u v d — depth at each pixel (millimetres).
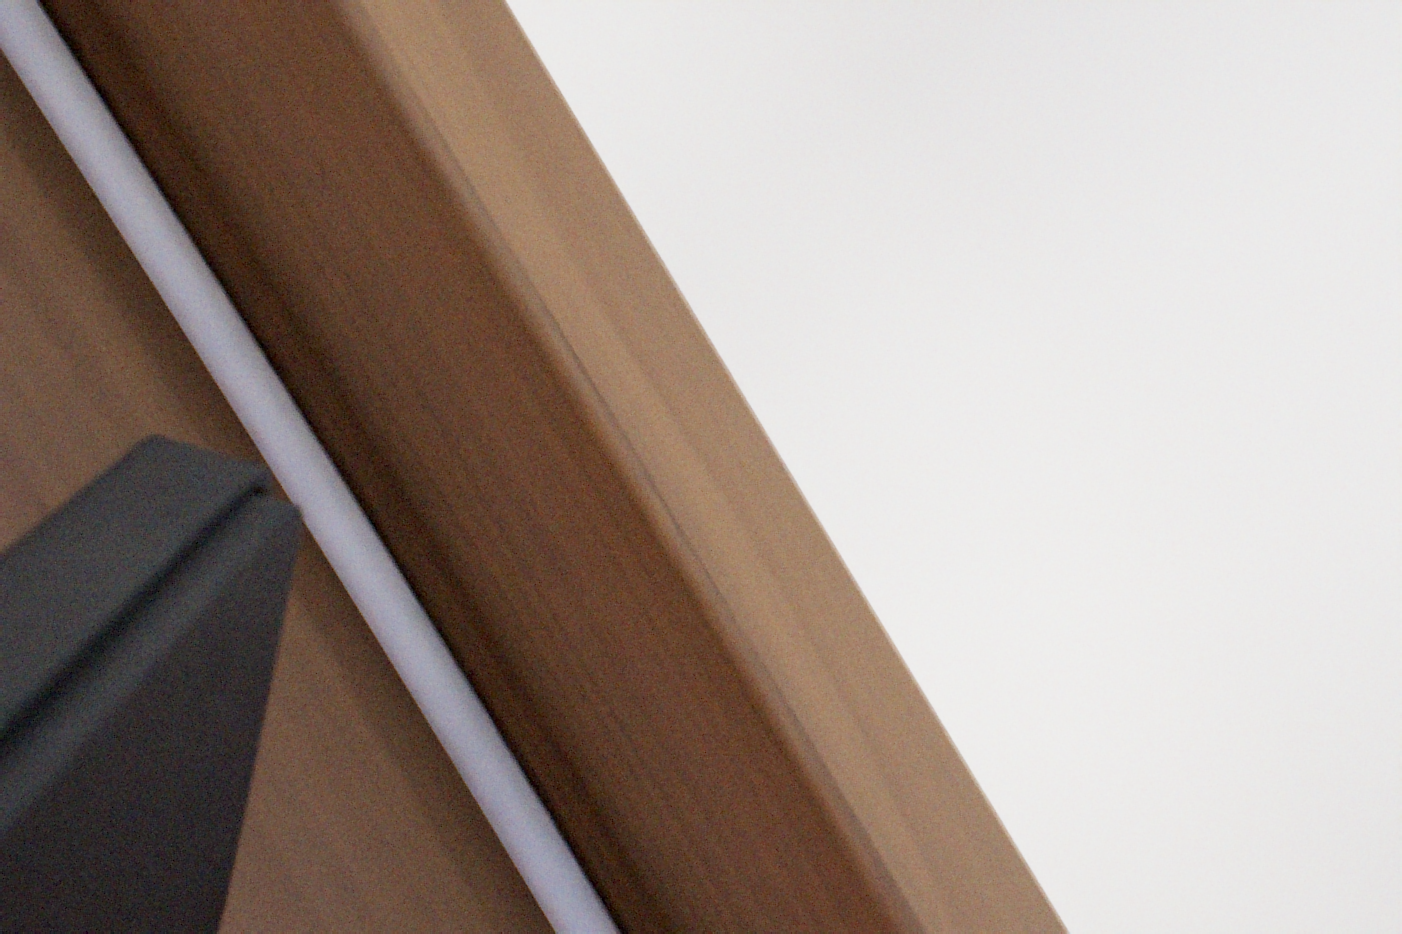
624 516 117
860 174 229
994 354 232
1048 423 229
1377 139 173
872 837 116
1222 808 230
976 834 121
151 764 58
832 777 115
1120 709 239
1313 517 198
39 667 50
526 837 138
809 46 217
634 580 120
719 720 121
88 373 144
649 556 117
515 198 115
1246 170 187
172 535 60
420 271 123
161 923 68
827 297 256
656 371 118
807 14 213
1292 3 174
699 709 122
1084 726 248
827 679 118
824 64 218
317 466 138
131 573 57
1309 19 174
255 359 138
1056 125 203
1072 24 192
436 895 147
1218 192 191
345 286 135
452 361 126
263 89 128
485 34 118
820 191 237
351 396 146
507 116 117
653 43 241
